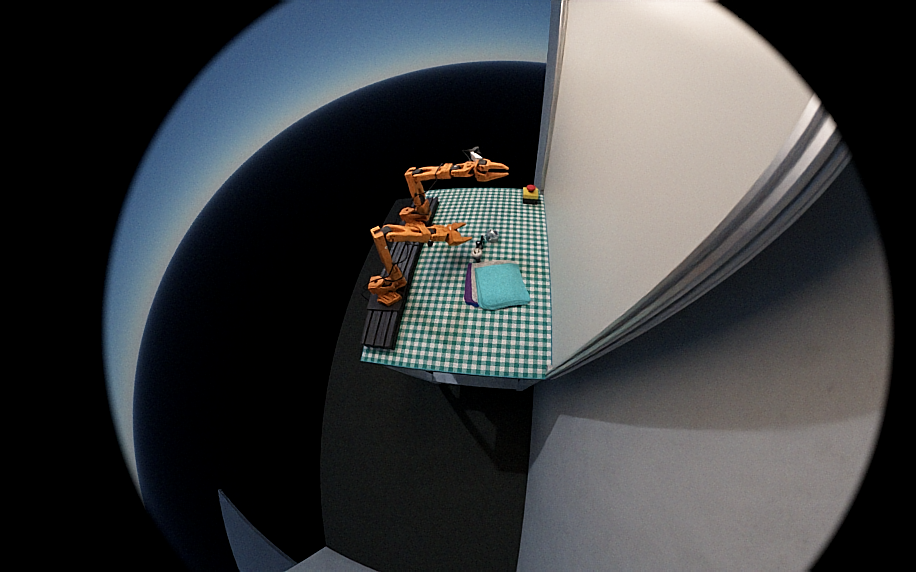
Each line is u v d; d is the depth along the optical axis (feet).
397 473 4.046
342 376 4.881
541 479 2.745
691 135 0.257
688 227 0.377
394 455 4.207
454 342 2.117
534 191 2.710
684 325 0.641
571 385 2.068
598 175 0.908
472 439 4.379
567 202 1.586
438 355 2.073
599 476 1.131
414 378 4.879
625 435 0.964
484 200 2.889
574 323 1.411
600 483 1.090
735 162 0.172
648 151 0.458
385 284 1.971
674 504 0.462
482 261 2.460
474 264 2.353
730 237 0.215
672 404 0.657
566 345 1.575
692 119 0.225
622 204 0.713
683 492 0.448
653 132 0.396
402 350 2.095
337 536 3.144
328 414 4.494
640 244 0.621
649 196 0.522
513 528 3.567
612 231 0.834
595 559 0.776
